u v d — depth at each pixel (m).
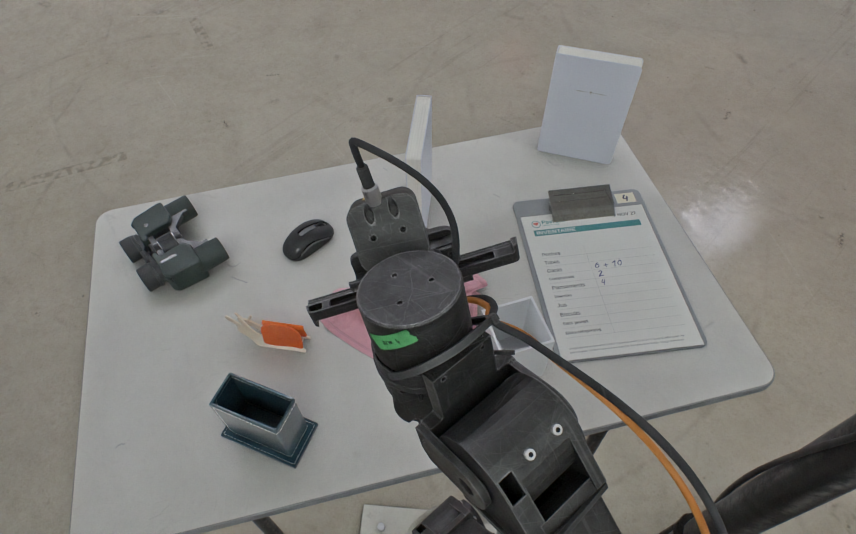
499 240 1.014
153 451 0.824
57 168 2.205
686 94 2.324
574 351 0.886
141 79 2.492
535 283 0.958
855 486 0.372
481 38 2.576
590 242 1.000
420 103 0.903
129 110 2.381
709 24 2.579
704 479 1.492
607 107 1.010
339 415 0.845
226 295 0.969
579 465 0.336
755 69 2.396
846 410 1.581
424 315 0.317
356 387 0.869
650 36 2.544
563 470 0.334
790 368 1.655
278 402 0.786
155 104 2.396
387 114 2.315
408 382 0.347
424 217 0.972
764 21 2.578
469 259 0.463
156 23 2.725
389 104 2.349
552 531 0.324
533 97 2.344
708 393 0.846
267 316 0.943
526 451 0.314
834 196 2.004
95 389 0.881
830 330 1.718
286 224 1.050
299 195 1.089
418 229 0.381
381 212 0.377
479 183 1.091
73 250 1.980
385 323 0.319
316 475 0.798
